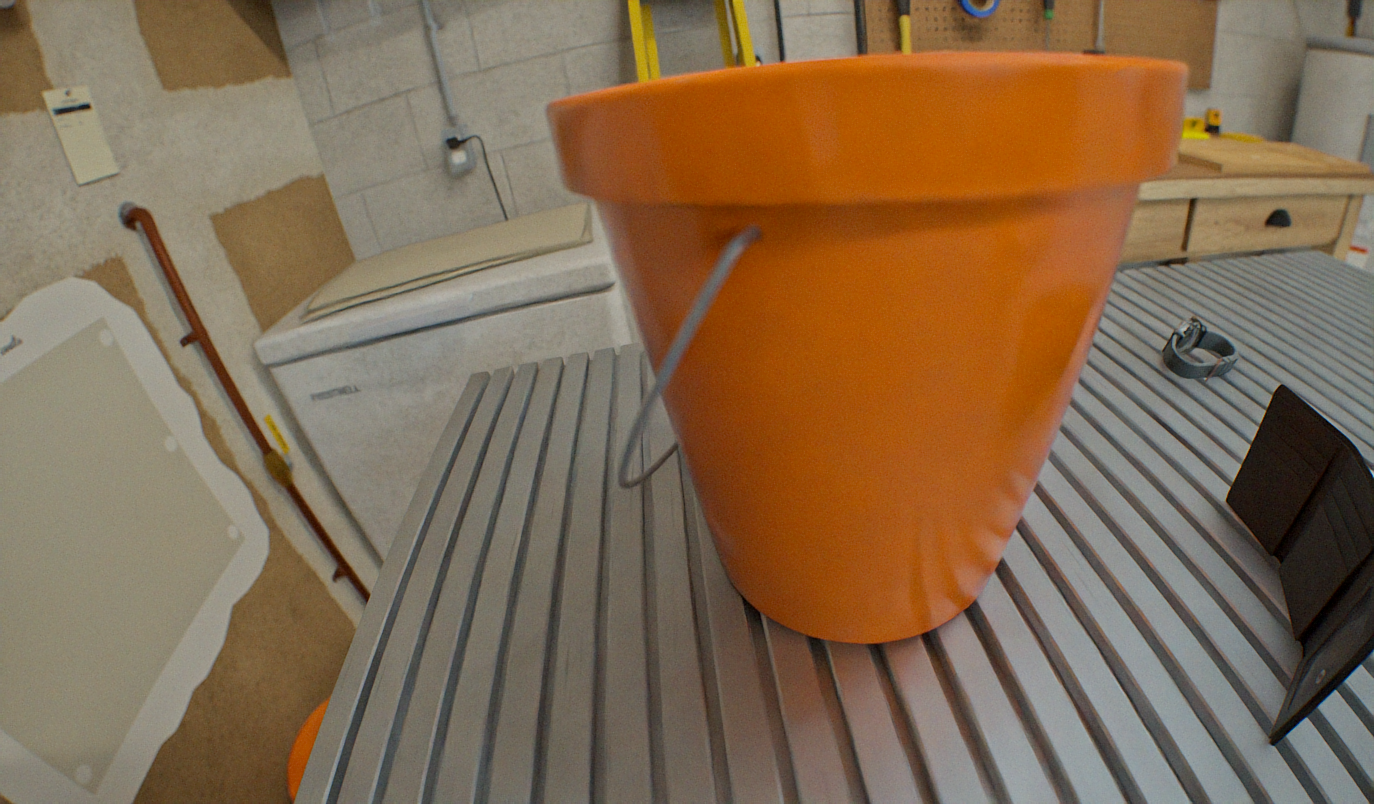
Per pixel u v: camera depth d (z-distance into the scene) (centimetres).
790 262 15.3
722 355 19.1
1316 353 42.2
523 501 43.5
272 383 100.3
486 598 35.4
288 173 109.9
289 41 106.0
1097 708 22.6
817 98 11.5
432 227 137.2
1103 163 11.8
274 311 103.1
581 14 113.6
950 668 26.7
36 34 44.6
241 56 91.6
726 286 17.0
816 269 15.2
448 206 134.8
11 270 45.3
